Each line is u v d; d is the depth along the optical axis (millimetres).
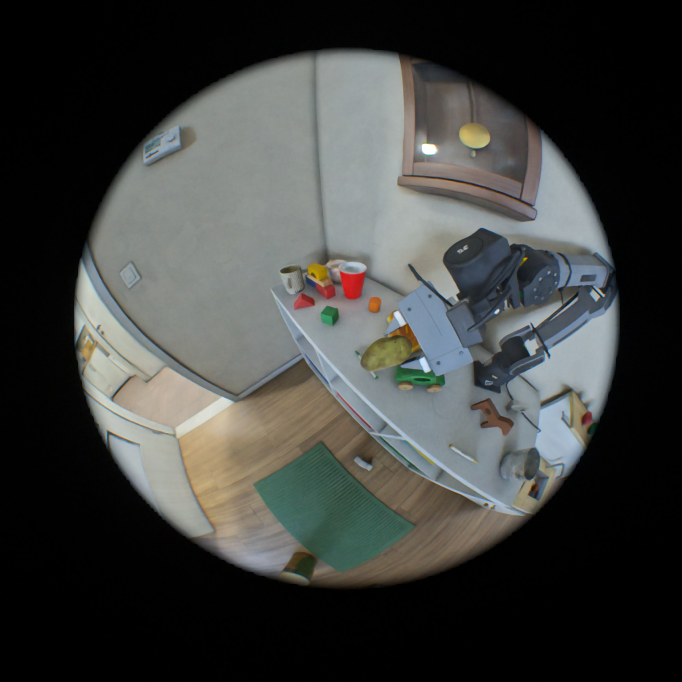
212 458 484
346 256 671
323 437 739
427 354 191
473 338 98
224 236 382
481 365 274
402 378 266
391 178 299
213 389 644
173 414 606
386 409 253
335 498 442
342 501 428
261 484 451
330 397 944
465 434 185
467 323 101
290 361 1082
